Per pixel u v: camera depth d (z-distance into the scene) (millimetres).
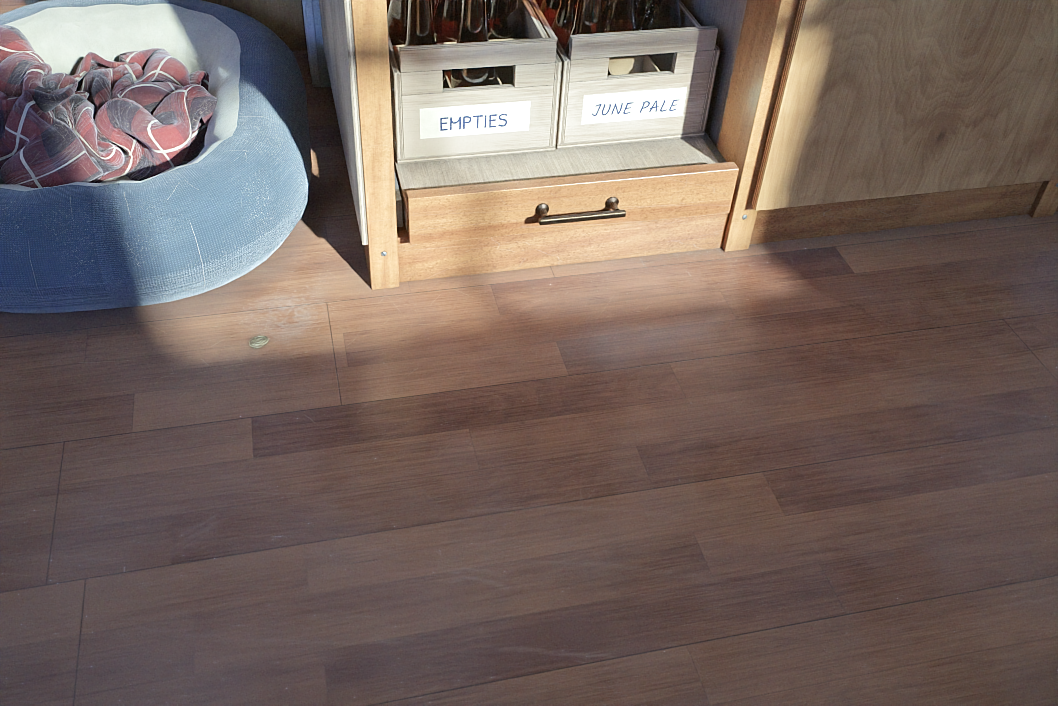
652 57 1470
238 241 1299
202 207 1261
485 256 1408
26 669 957
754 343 1348
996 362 1344
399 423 1209
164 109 1459
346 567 1056
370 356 1292
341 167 1607
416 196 1290
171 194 1253
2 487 1111
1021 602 1068
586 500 1138
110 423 1187
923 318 1404
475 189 1309
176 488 1121
